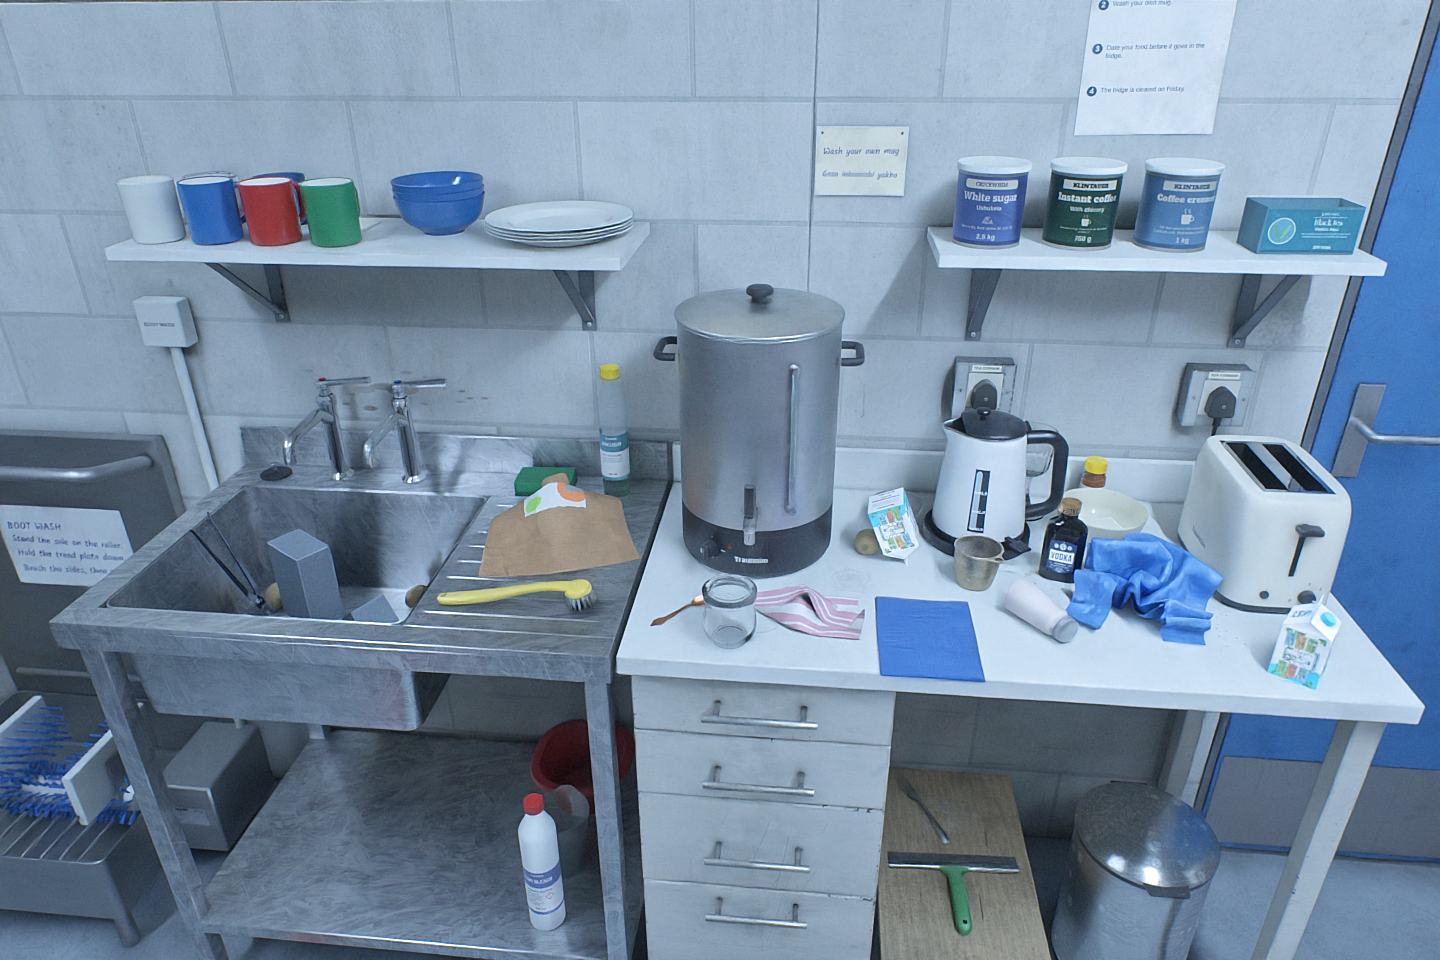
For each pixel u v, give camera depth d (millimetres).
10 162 1755
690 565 1606
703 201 1652
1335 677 1332
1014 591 1446
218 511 1798
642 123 1605
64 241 1814
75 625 1472
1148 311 1655
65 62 1662
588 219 1603
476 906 1833
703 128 1598
